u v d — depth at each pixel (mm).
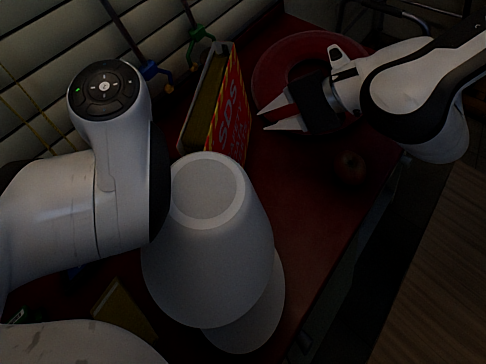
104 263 684
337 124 549
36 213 264
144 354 122
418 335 516
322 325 908
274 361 521
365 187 686
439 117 359
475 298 534
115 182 279
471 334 504
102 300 620
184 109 962
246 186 422
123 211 274
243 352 524
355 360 1044
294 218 669
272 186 730
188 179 436
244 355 533
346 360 1048
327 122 558
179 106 975
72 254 265
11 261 244
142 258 431
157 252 395
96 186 280
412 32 1859
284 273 603
